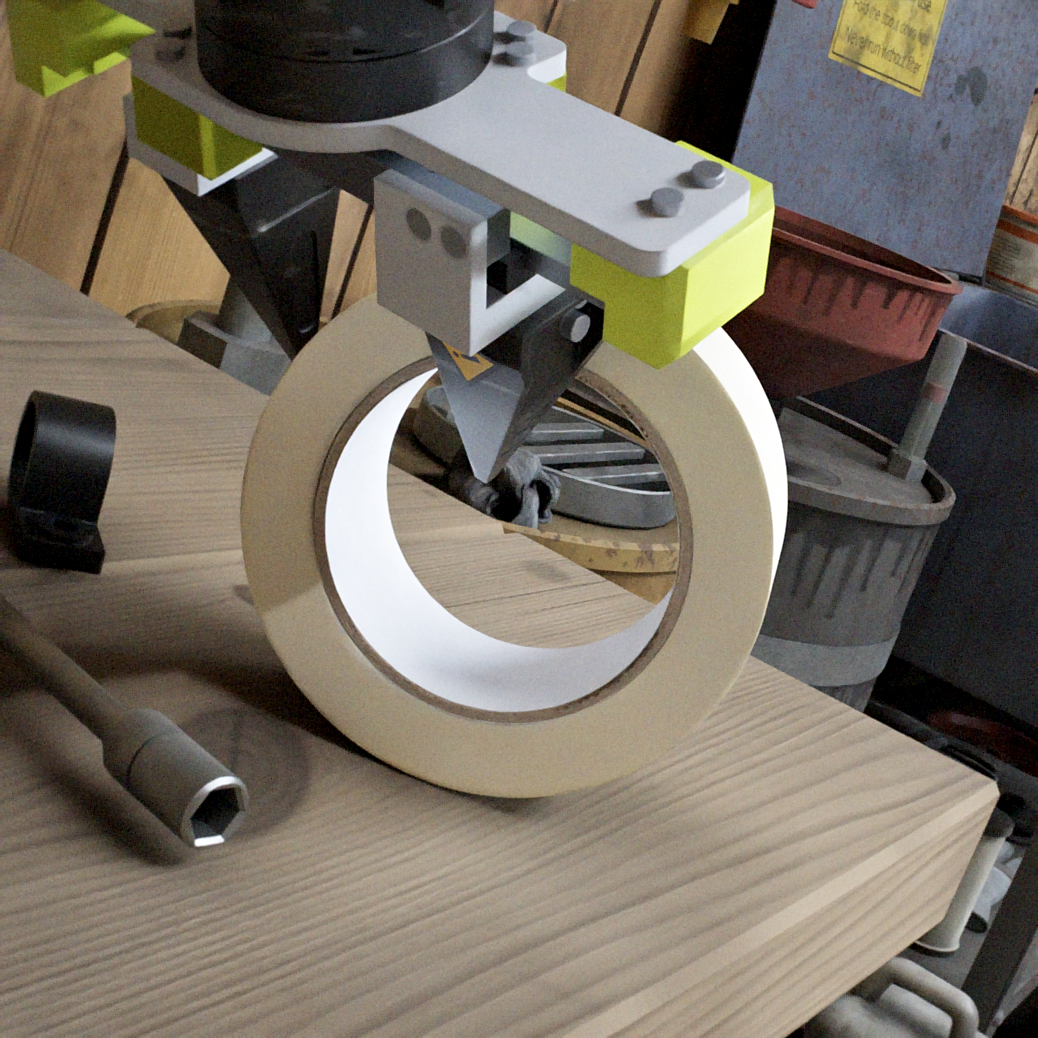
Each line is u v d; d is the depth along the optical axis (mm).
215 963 292
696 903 384
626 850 397
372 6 290
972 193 2208
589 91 1598
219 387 642
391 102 303
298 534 388
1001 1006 1566
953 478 1565
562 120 308
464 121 306
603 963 343
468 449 371
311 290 390
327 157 319
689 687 384
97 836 317
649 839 408
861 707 1351
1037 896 1542
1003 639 1546
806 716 529
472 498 894
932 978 1413
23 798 319
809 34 1694
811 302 1235
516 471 898
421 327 320
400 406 421
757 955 383
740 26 1777
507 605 530
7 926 277
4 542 431
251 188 357
